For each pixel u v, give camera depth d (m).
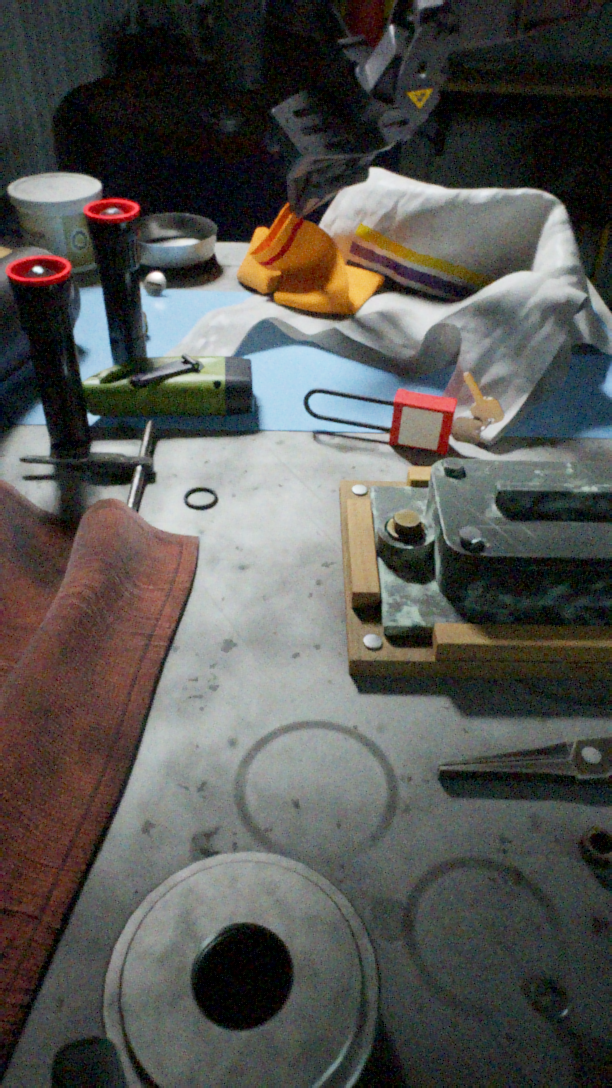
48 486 0.523
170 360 0.590
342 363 0.660
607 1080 0.277
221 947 0.284
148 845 0.337
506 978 0.301
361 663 0.403
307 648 0.423
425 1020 0.289
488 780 0.365
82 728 0.371
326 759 0.371
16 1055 0.277
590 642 0.400
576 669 0.407
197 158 1.284
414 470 0.507
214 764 0.367
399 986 0.298
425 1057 0.280
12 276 0.476
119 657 0.407
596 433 0.591
